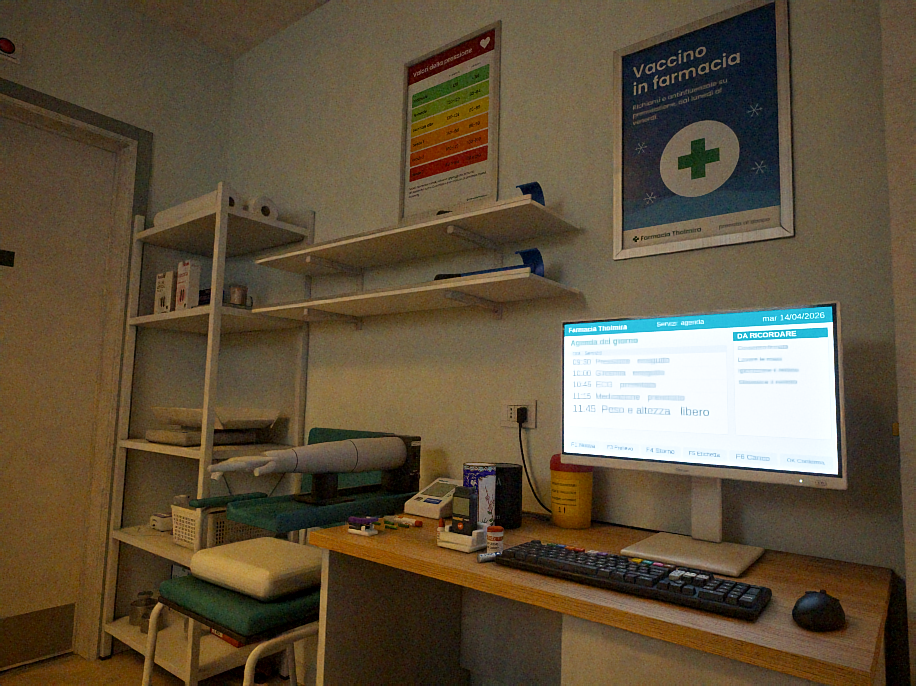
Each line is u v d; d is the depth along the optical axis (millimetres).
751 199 1348
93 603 2315
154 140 2573
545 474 1618
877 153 1209
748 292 1338
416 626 1528
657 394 1195
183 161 2672
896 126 1076
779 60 1330
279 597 1566
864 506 1169
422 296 1685
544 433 1632
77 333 2416
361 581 1387
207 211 2104
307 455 1436
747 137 1366
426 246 1824
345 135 2297
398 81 2134
